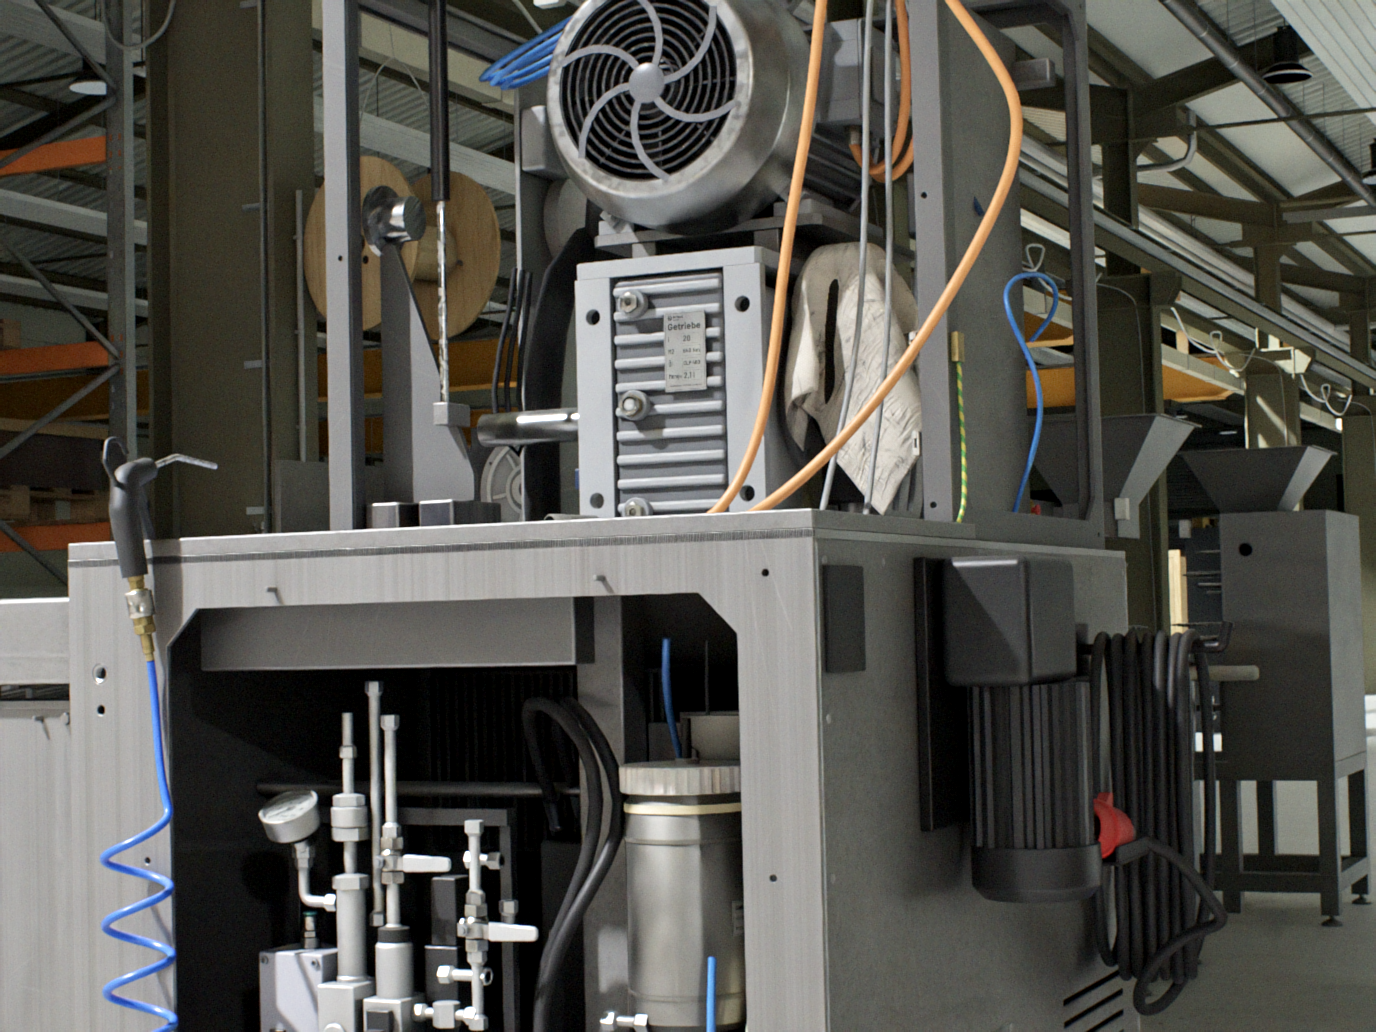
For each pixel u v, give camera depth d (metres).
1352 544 10.433
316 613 2.160
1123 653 2.567
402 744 2.745
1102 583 2.698
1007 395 2.733
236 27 9.846
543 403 2.750
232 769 2.442
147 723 2.179
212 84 9.891
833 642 1.910
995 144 2.732
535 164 2.844
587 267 2.514
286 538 2.117
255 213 9.772
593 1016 2.191
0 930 2.305
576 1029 2.300
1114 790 2.487
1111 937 2.673
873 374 2.425
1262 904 10.595
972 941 2.220
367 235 2.642
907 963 2.055
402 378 2.646
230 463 9.787
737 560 1.922
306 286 9.752
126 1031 2.179
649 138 2.524
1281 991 8.134
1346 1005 7.802
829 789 1.905
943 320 2.305
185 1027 2.351
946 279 2.308
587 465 2.506
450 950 2.155
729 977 2.068
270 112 9.581
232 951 2.428
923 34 2.323
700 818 2.065
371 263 9.412
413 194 9.271
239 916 2.442
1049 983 2.443
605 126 2.548
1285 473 10.171
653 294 2.480
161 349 9.858
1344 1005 7.803
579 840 2.314
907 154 2.510
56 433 9.992
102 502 10.251
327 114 2.630
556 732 2.259
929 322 2.240
